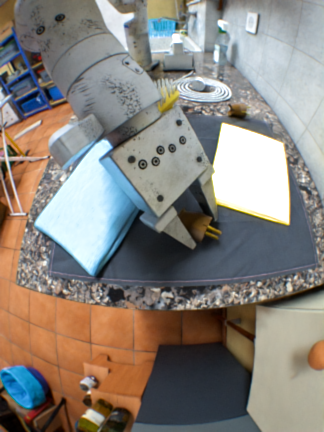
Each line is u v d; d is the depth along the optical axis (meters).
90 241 0.218
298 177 0.266
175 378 0.433
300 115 0.258
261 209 0.235
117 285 0.209
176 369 0.510
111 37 0.083
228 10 0.347
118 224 0.226
